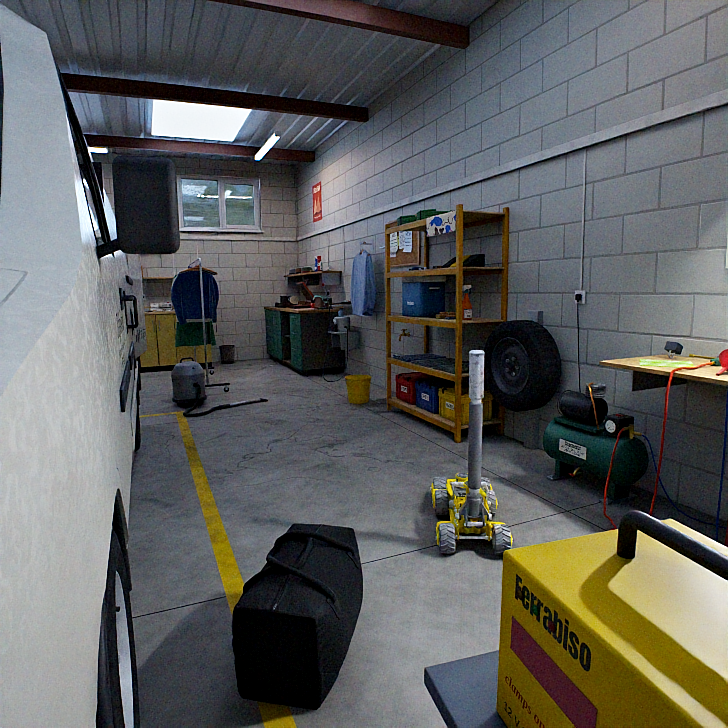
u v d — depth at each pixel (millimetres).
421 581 2011
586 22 2932
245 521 2572
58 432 675
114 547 1152
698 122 2389
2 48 1154
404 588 1966
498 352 3634
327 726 1329
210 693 1447
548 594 352
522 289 3664
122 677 1277
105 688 800
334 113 5630
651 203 2666
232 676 1515
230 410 4991
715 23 2259
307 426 4358
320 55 4480
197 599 1911
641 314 2781
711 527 2369
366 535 2405
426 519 2559
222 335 8436
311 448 3751
